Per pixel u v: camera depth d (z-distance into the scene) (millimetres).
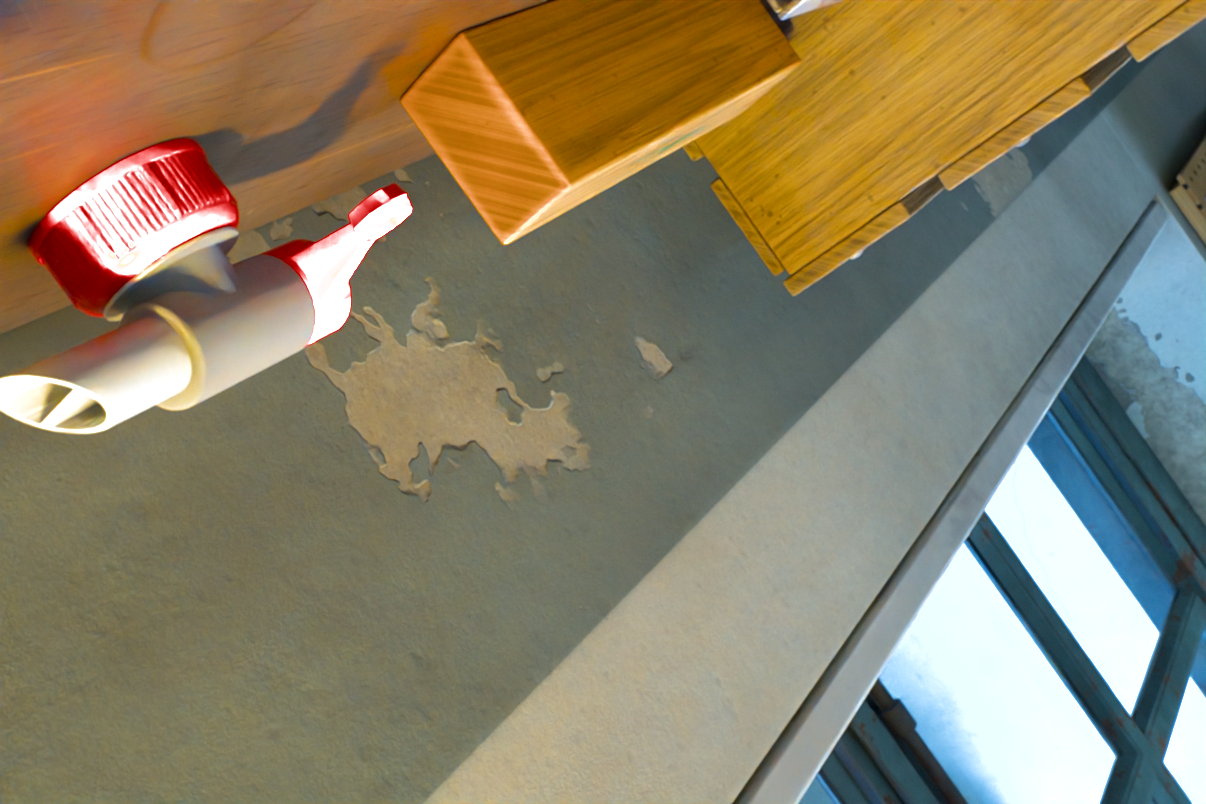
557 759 575
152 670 472
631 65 580
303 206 608
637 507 675
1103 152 1387
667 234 800
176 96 393
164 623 483
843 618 750
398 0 444
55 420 391
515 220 543
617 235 766
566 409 673
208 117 426
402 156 646
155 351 403
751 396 783
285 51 418
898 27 663
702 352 770
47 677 447
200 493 516
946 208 1072
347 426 577
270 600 515
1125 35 614
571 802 569
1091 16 618
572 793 572
